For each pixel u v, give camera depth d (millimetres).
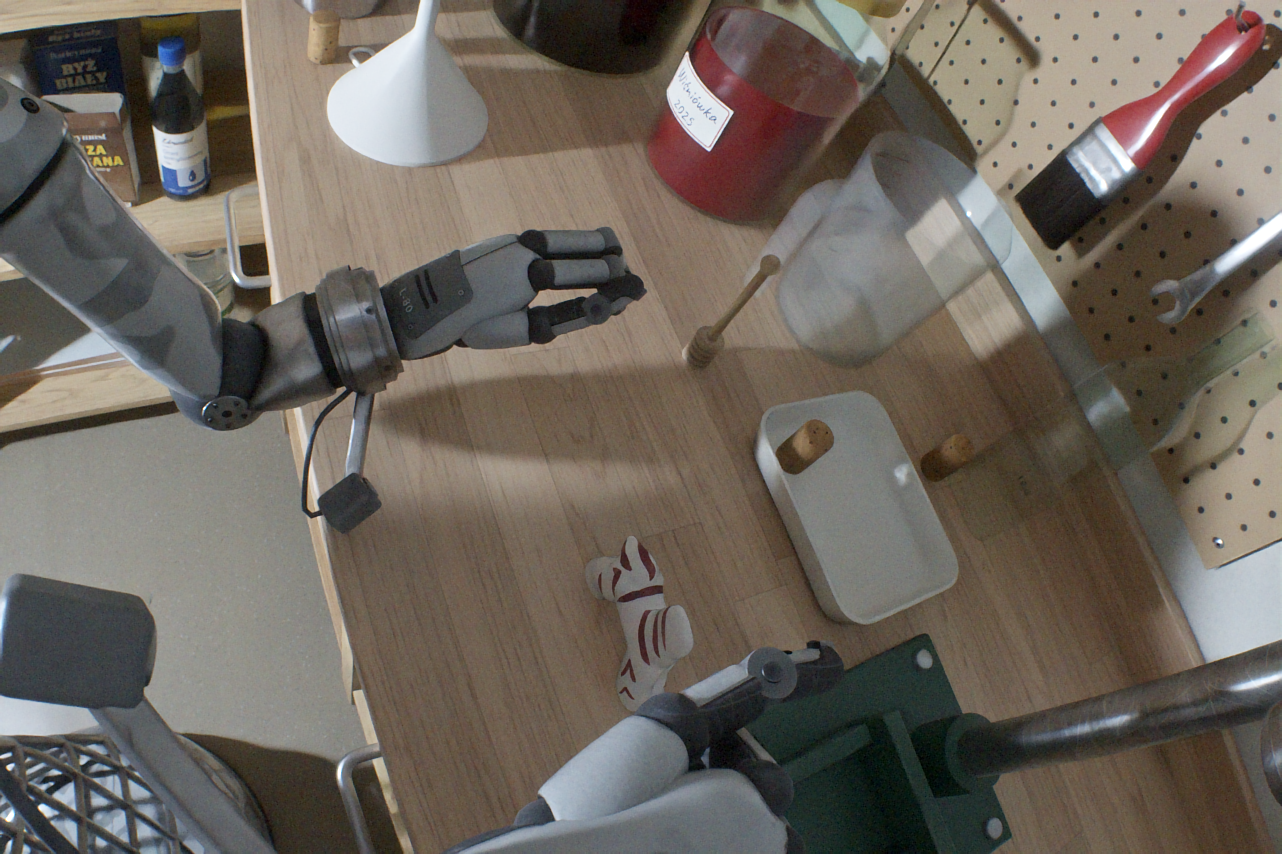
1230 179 418
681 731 167
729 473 487
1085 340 562
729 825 149
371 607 370
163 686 1018
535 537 420
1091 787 480
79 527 1064
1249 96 391
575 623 406
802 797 392
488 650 382
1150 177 470
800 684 188
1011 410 617
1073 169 481
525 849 136
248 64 501
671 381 504
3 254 223
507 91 580
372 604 371
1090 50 483
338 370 344
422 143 503
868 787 409
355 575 374
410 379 435
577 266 357
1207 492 475
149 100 861
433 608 382
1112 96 479
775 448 505
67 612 98
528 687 381
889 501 520
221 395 325
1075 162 477
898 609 450
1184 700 273
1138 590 532
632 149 599
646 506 455
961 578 521
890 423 520
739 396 519
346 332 334
